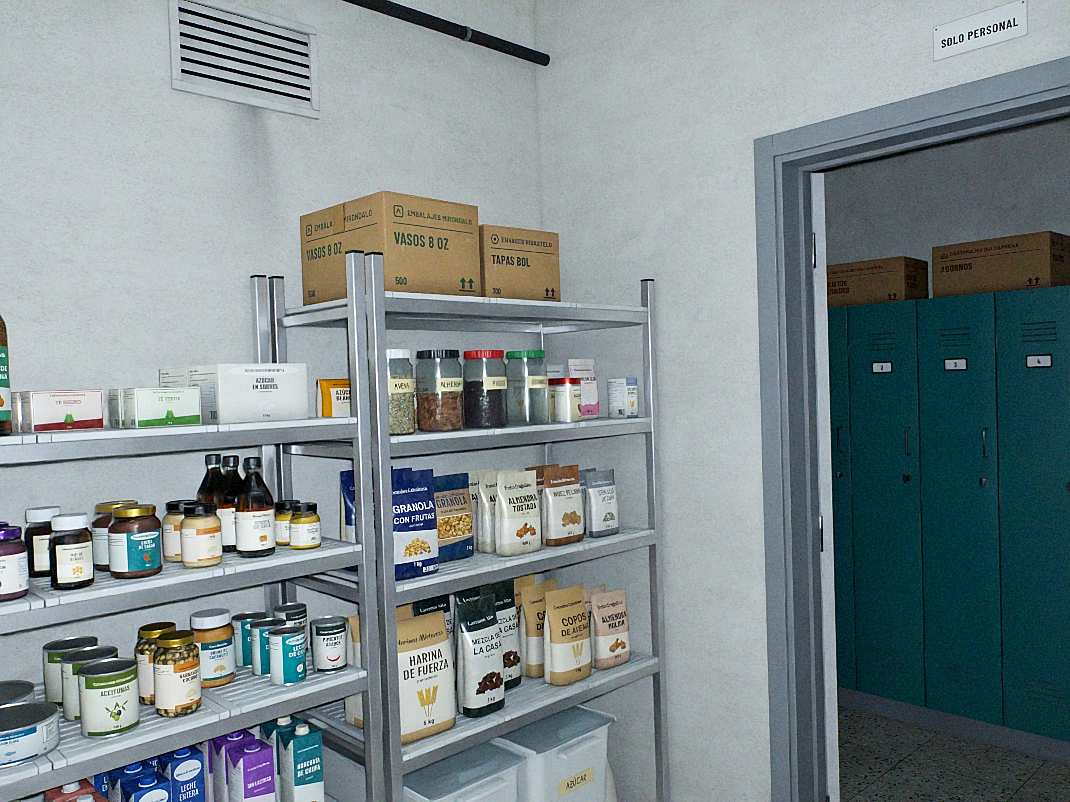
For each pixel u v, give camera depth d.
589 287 2.823
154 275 2.075
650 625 2.696
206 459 1.930
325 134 2.397
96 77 1.987
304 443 2.317
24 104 1.886
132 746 1.561
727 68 2.412
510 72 2.879
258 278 2.218
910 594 3.606
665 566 2.643
